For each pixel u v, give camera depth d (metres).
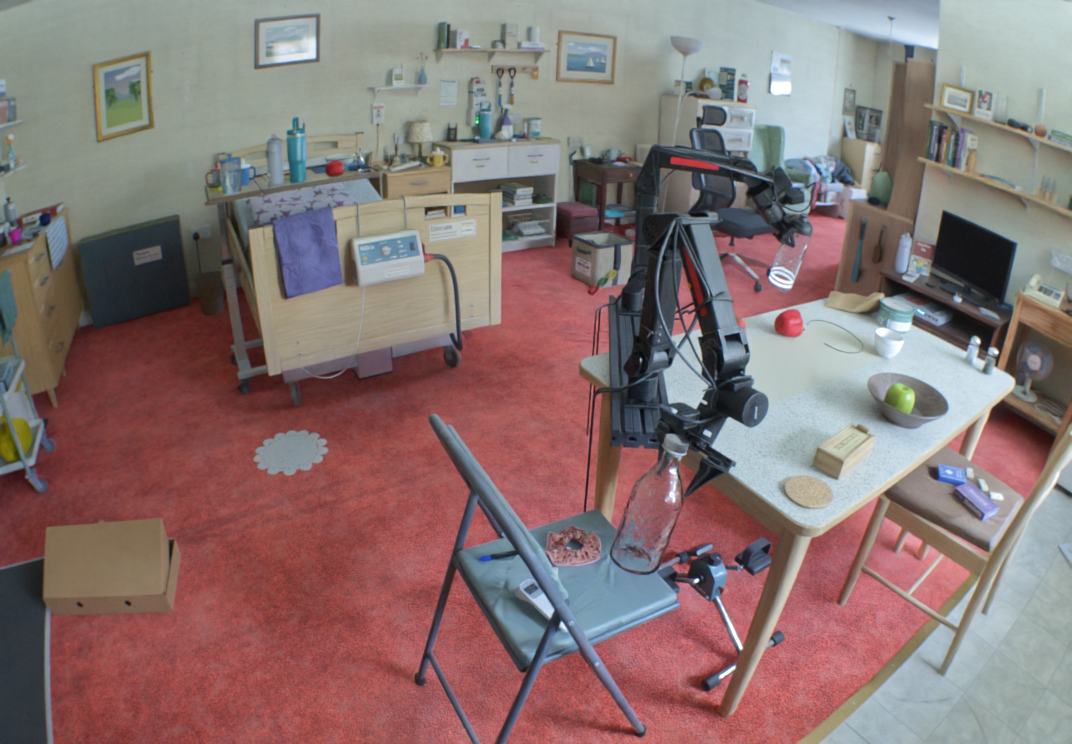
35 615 1.446
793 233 1.553
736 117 5.276
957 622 1.681
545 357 3.259
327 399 2.804
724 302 1.049
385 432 2.594
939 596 1.797
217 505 2.093
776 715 1.456
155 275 3.552
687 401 1.419
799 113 6.400
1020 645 1.545
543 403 2.856
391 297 2.496
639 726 1.382
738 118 5.294
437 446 2.525
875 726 1.381
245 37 3.345
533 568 0.921
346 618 1.713
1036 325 2.423
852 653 1.625
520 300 3.940
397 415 2.714
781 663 1.615
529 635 1.157
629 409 1.299
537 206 4.777
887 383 1.443
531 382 3.022
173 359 3.095
